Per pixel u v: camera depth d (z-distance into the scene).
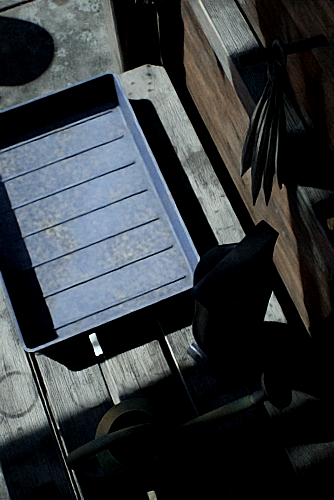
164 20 1.365
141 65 1.429
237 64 0.870
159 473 0.979
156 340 1.173
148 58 1.417
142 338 1.177
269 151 0.763
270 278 0.885
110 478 1.097
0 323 1.198
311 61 0.758
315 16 0.644
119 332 1.183
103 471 1.102
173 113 1.334
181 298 1.199
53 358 1.172
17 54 2.089
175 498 1.080
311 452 1.096
